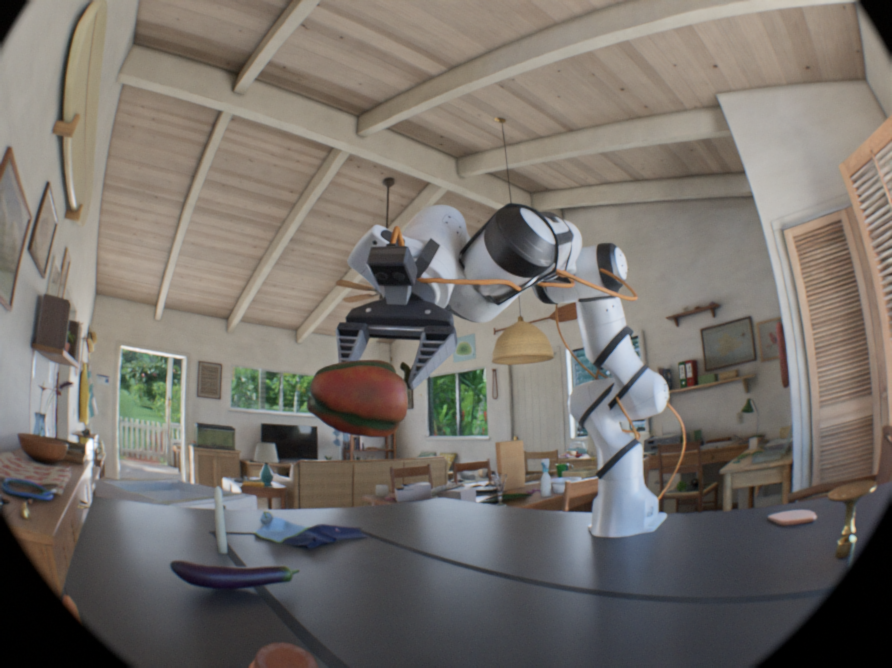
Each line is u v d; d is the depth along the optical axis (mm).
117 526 690
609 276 879
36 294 1741
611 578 596
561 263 776
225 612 438
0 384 1119
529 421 5739
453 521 1206
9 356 1267
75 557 432
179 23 2434
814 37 1465
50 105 1243
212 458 5463
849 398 1494
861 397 1426
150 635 301
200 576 497
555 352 5609
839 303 1639
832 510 535
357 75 3224
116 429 4891
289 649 274
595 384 1025
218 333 6412
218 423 6011
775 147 2072
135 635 285
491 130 3920
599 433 968
